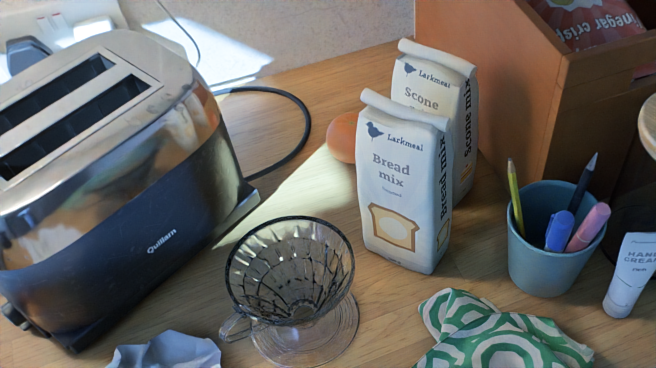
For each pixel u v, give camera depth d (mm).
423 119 541
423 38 856
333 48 904
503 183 761
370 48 920
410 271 692
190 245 679
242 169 784
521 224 618
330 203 750
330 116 838
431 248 641
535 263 613
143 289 659
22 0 692
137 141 561
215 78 862
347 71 891
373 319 658
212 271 696
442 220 634
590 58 553
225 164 670
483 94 732
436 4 776
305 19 851
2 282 557
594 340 640
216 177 663
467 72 598
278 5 820
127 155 558
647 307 661
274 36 851
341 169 782
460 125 639
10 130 591
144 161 574
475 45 710
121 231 592
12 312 599
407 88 633
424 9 819
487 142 766
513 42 626
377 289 679
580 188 618
